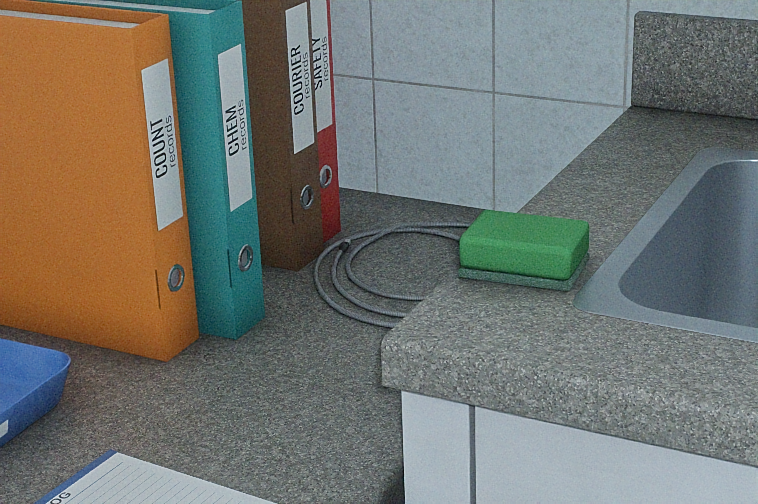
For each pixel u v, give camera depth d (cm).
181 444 117.5
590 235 117.2
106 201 127.0
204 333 136.4
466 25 155.8
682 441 92.8
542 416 97.1
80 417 122.2
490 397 98.5
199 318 135.9
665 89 146.2
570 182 128.7
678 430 92.6
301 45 142.1
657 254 118.2
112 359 132.0
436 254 152.0
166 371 129.5
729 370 95.1
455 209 163.8
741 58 141.3
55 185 129.1
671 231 121.3
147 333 130.9
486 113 158.8
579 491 101.2
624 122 143.9
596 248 114.7
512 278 108.5
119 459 113.8
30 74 125.4
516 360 97.4
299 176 146.1
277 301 142.5
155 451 116.6
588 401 95.0
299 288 145.2
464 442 104.3
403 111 163.6
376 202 166.7
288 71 140.8
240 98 128.8
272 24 138.8
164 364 130.7
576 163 133.2
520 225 110.5
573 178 129.6
